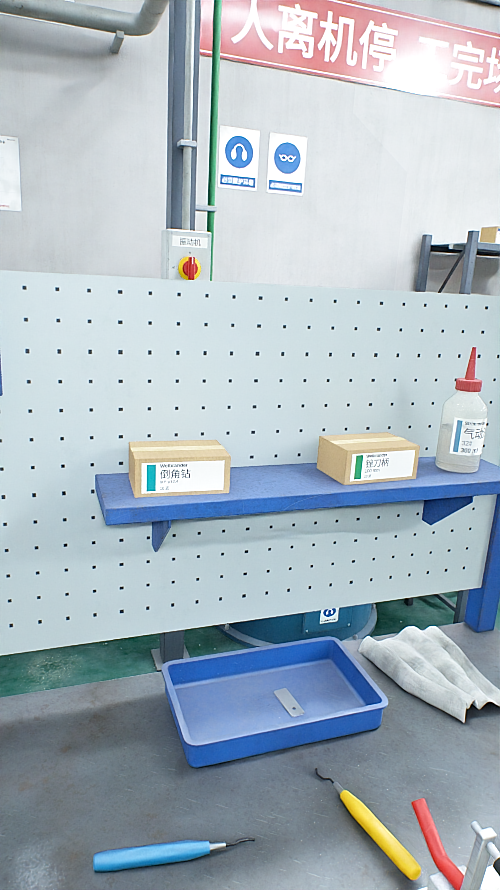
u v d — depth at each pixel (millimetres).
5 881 625
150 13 2281
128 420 812
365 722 854
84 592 859
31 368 754
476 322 951
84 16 2392
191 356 816
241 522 911
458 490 864
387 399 936
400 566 1035
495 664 1035
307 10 2815
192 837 686
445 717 900
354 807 717
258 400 866
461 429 887
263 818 715
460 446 893
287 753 815
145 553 873
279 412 882
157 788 749
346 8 2868
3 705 876
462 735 866
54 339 754
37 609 843
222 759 788
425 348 933
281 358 860
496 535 1076
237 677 958
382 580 1031
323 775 782
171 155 1859
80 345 766
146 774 769
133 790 744
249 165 2922
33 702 885
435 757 822
